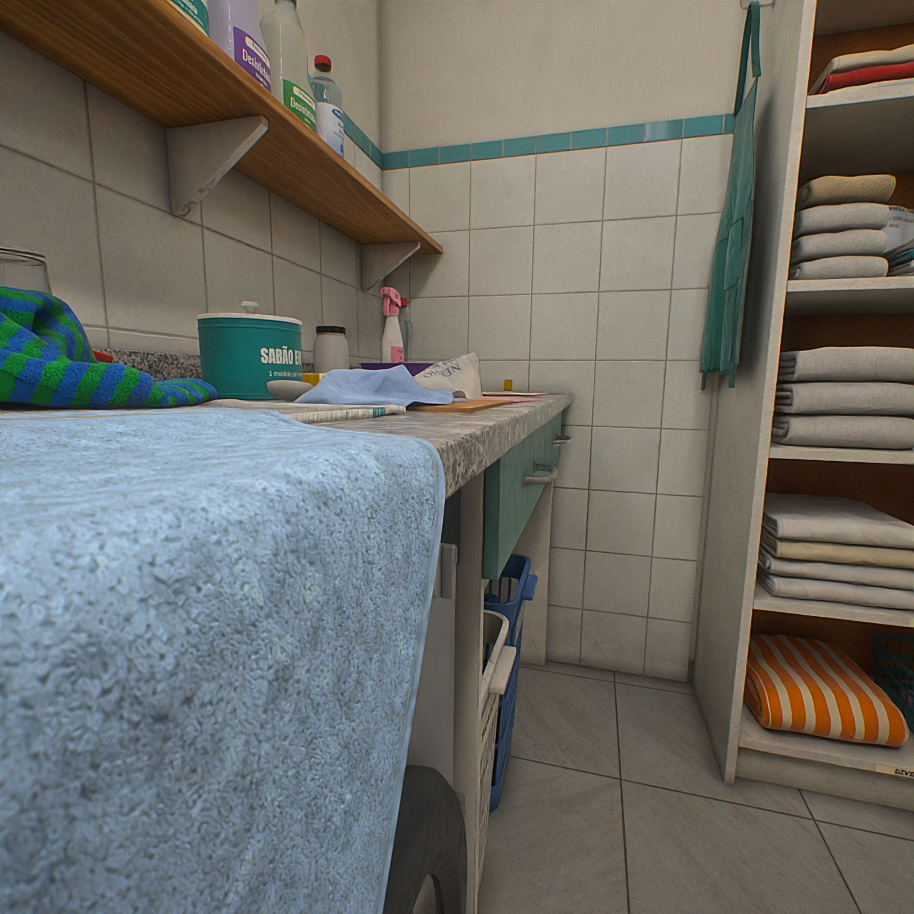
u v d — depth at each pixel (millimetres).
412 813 334
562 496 1578
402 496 167
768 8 1134
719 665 1253
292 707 110
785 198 974
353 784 143
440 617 502
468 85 1488
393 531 159
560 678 1570
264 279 1057
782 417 1111
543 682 1547
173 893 79
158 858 76
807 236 1011
